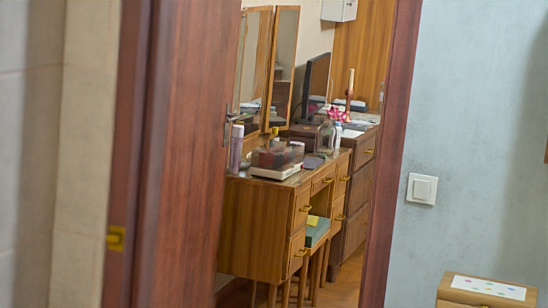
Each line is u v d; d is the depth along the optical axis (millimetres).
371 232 3013
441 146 2912
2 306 1477
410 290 3010
